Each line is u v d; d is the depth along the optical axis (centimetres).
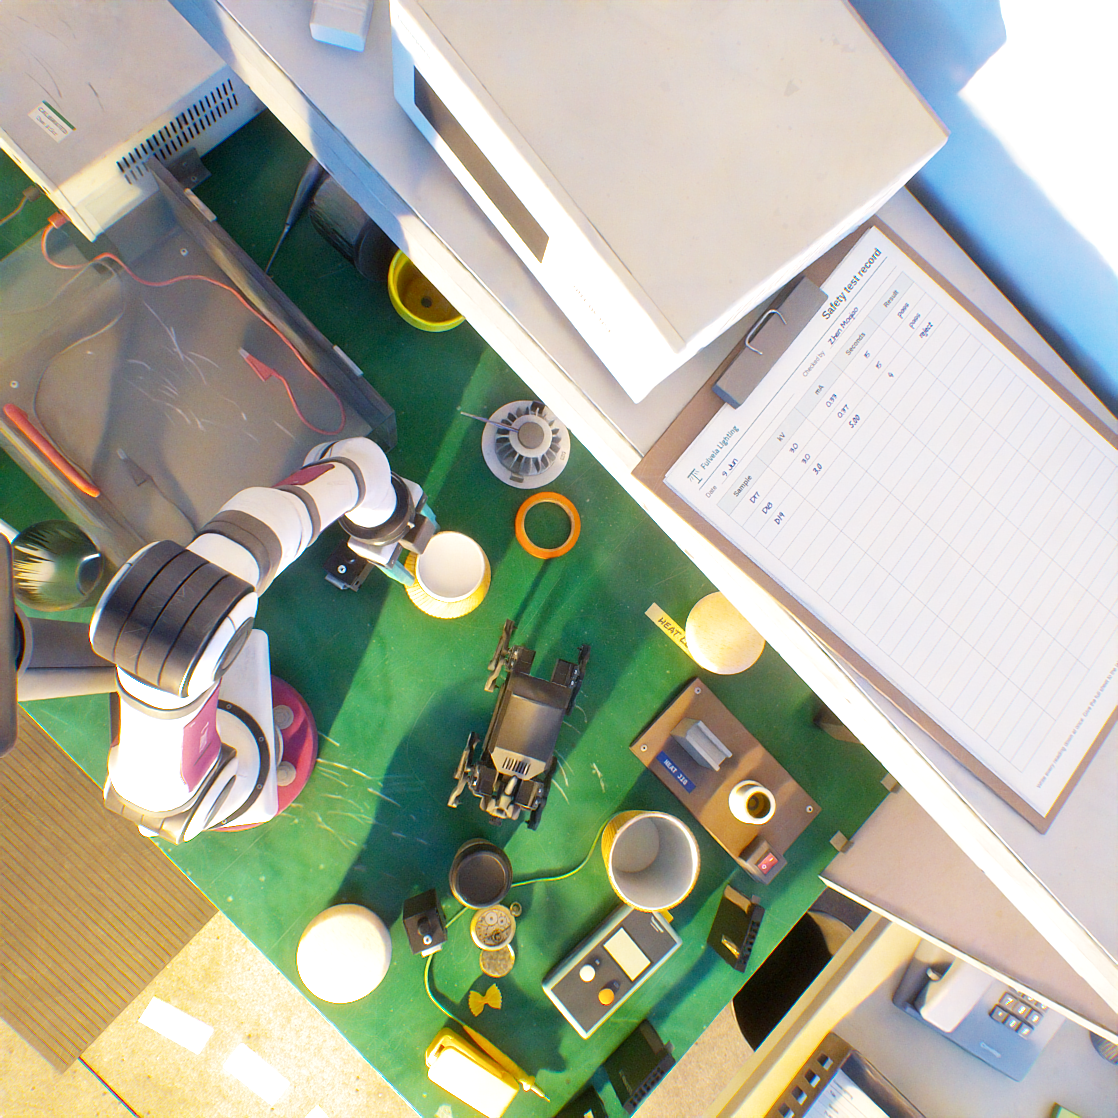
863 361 55.1
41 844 166.4
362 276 112.0
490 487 111.6
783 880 112.0
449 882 105.3
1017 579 55.1
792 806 112.0
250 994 169.6
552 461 112.1
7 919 163.9
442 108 46.9
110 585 47.4
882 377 55.2
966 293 57.4
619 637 112.1
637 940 105.1
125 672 50.5
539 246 48.2
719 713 111.9
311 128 54.9
